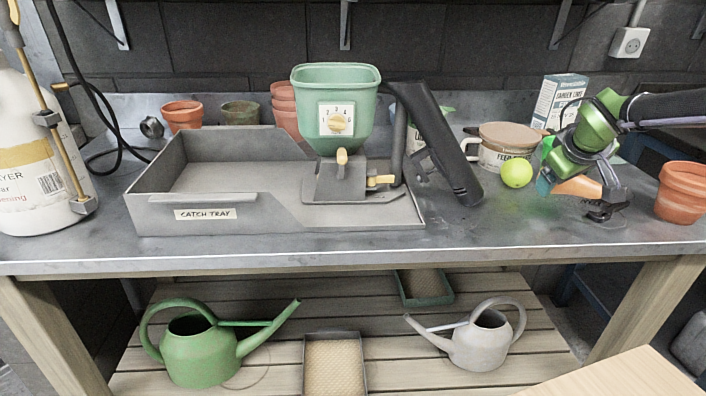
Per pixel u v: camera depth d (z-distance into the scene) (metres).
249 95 1.117
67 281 1.090
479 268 1.517
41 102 0.596
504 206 0.793
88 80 1.091
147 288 1.559
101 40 1.036
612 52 1.109
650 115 0.420
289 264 0.670
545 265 1.614
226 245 0.674
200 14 1.013
